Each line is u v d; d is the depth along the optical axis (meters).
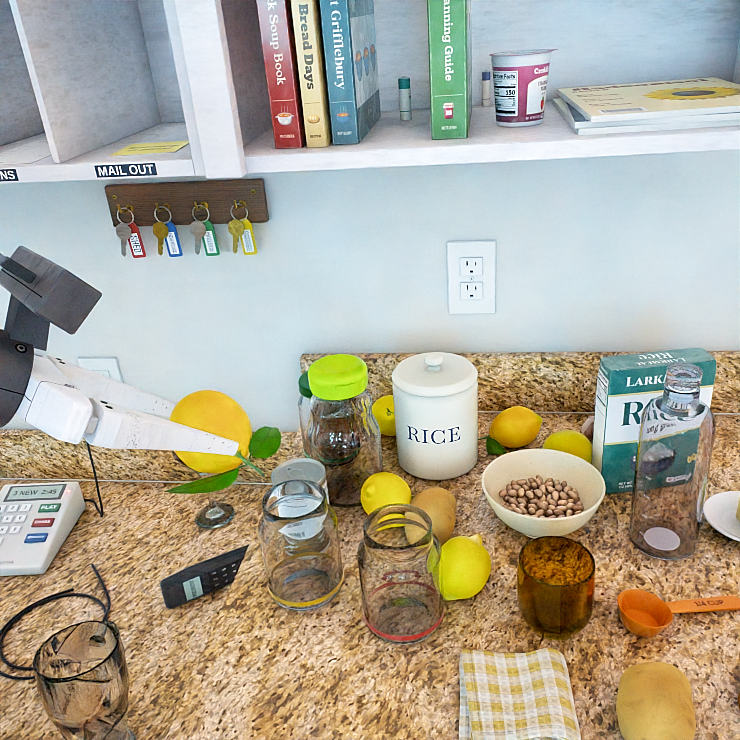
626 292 1.084
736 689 0.695
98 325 1.236
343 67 0.748
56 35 0.798
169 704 0.909
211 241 1.102
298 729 0.689
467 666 0.721
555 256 1.074
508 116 0.799
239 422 0.534
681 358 0.903
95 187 1.124
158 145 0.864
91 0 0.870
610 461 0.947
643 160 0.997
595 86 0.922
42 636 1.027
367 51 0.840
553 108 0.905
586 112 0.743
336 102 0.765
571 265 1.077
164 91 1.033
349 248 1.112
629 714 0.637
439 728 0.679
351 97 0.760
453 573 0.791
